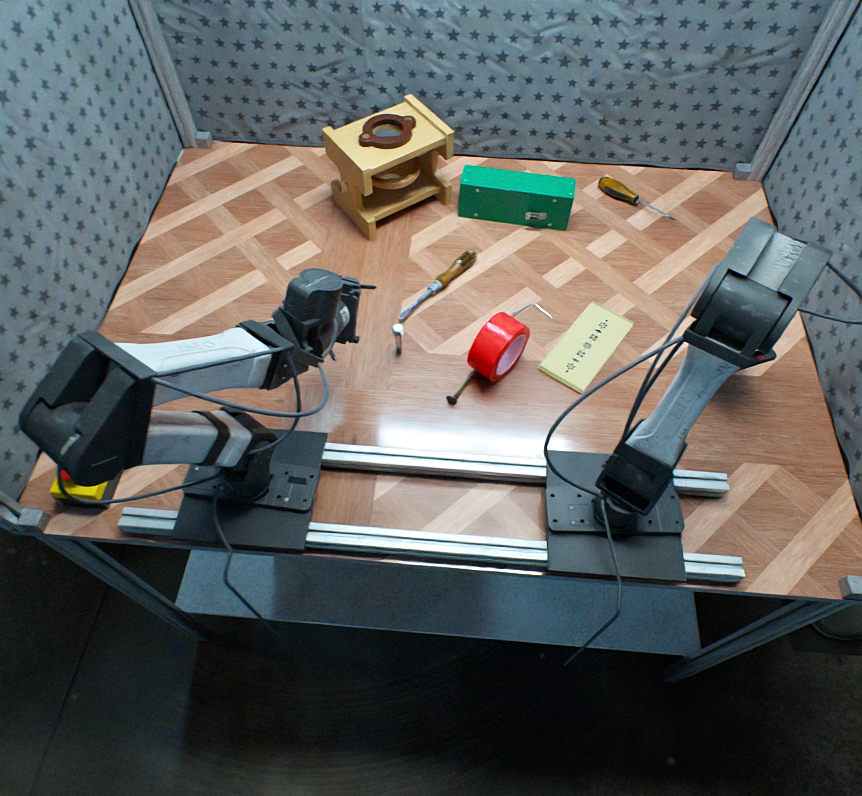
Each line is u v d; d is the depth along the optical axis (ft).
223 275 4.075
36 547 6.114
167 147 4.558
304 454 3.252
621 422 3.504
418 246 4.228
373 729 5.289
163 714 5.340
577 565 2.948
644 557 2.970
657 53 4.001
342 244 4.233
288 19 4.014
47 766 5.131
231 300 3.962
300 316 2.628
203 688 5.451
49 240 3.329
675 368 3.703
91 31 3.565
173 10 4.029
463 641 5.671
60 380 1.994
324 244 4.232
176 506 3.220
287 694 5.430
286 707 5.375
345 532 3.052
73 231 3.548
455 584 5.205
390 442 3.427
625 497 2.858
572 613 5.084
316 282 2.638
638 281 4.071
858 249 3.399
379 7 3.897
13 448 3.173
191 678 5.493
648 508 2.782
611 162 4.688
